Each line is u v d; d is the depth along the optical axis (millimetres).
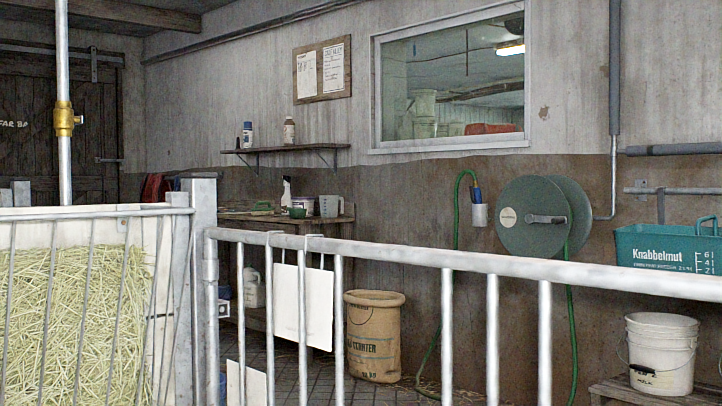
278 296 1270
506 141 3231
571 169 2936
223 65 5173
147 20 5112
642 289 710
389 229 3824
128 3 5009
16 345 1133
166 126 5960
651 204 2672
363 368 3534
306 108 4385
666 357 2370
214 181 1466
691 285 670
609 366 2831
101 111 5971
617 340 2800
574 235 2857
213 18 5267
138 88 6246
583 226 2824
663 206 2485
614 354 2812
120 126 6051
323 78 4220
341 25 4089
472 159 3352
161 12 5185
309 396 3332
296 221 3832
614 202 2748
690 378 2395
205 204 1453
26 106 5554
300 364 1194
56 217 1028
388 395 3338
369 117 3920
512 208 2903
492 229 3273
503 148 3210
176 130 5814
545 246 2784
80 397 1216
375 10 3856
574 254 2939
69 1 4725
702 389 2455
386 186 3832
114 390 1255
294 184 4511
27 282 1145
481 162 3310
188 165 5666
